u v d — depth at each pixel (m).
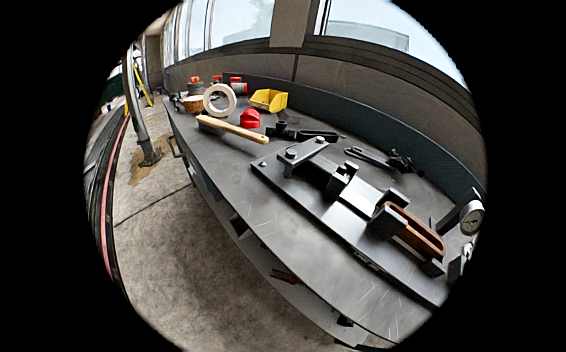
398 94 0.419
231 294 0.688
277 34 0.615
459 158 0.315
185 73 2.047
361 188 0.245
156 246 0.771
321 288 0.129
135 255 0.647
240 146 0.318
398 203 0.179
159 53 4.608
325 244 0.171
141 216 0.899
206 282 0.706
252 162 0.257
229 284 0.733
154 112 2.829
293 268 0.144
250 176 0.247
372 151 0.414
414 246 0.144
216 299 0.642
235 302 0.655
